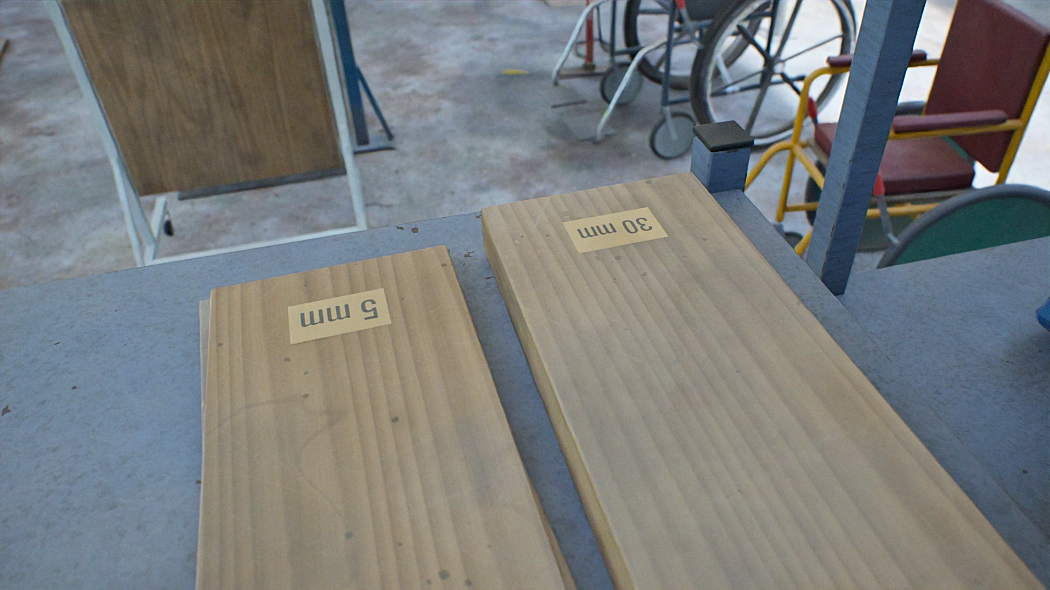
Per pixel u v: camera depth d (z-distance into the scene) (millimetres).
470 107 3141
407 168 2785
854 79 576
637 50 2971
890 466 300
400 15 3980
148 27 1918
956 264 714
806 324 363
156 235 2314
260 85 2067
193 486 342
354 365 376
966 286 690
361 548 298
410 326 396
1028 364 614
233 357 383
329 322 400
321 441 340
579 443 314
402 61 3525
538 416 366
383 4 4117
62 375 400
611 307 378
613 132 2648
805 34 3587
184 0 1900
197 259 474
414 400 356
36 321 434
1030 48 1579
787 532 279
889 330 650
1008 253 724
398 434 341
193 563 313
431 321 398
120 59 1947
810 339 356
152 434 367
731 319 368
